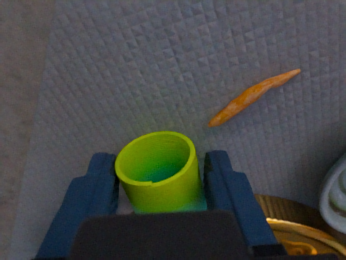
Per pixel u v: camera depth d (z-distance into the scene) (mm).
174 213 58
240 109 143
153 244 50
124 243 50
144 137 155
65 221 99
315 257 77
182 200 139
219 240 52
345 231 185
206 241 52
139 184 128
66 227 96
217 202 113
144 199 134
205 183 154
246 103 141
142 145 157
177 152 162
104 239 51
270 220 179
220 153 145
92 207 107
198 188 148
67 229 95
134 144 154
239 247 51
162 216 57
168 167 172
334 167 151
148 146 160
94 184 118
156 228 54
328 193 163
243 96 140
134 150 155
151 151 162
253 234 96
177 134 153
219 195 116
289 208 192
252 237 95
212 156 144
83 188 115
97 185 119
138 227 54
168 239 52
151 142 159
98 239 51
